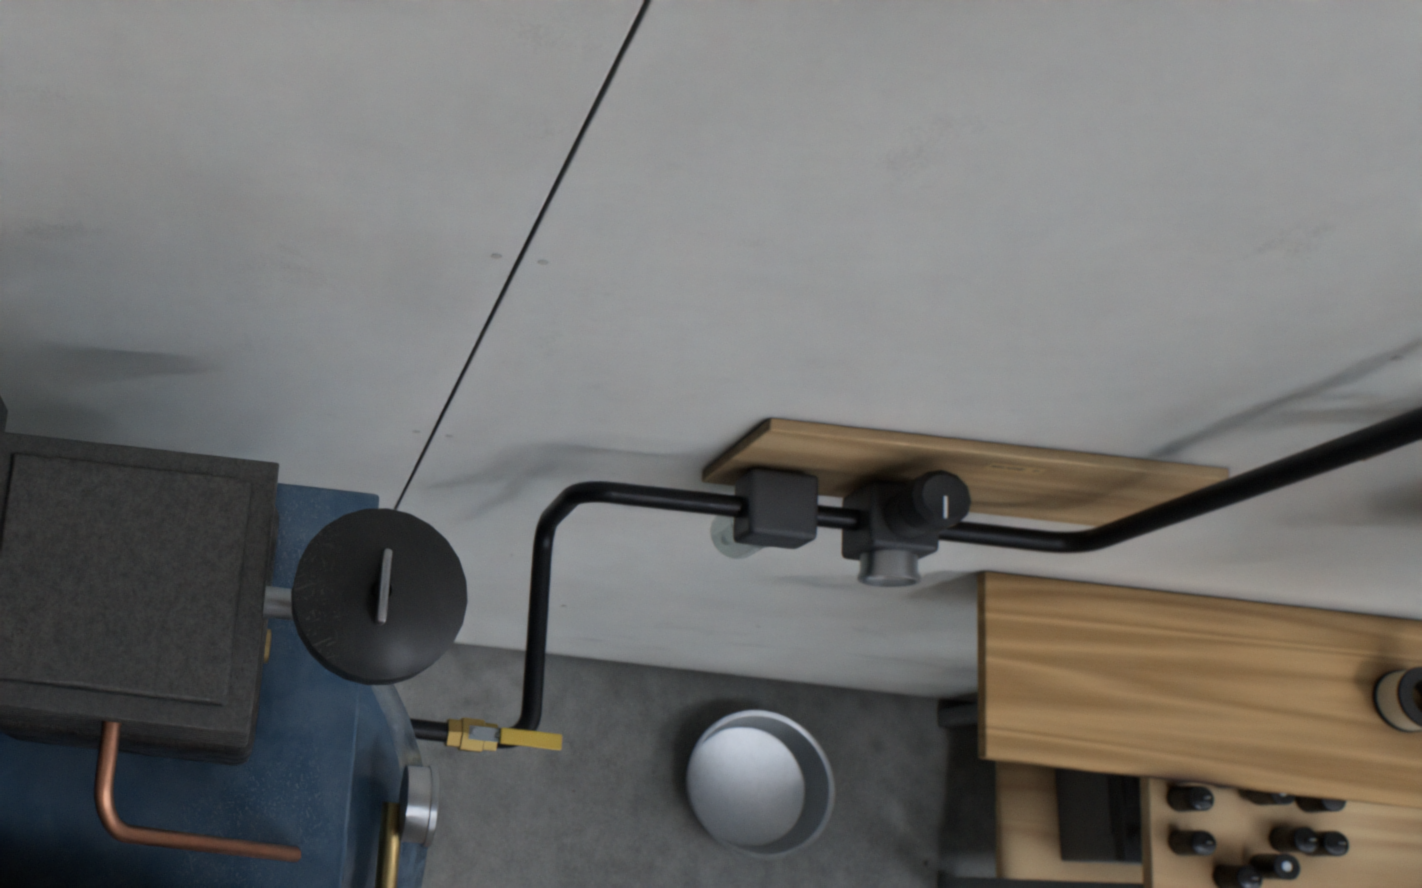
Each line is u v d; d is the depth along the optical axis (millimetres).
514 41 721
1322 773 1588
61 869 1054
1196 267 870
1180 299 915
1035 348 1016
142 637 832
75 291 1124
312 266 1023
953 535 1312
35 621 834
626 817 2535
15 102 841
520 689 2586
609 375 1168
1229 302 911
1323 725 1600
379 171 872
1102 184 789
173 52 768
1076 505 1325
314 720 1080
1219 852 1939
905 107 738
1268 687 1610
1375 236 810
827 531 1558
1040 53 680
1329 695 1608
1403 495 1229
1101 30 658
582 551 1783
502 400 1260
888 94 728
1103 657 1617
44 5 738
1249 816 1950
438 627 785
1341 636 1624
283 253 1007
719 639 2258
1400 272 847
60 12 743
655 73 734
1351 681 1612
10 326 1221
